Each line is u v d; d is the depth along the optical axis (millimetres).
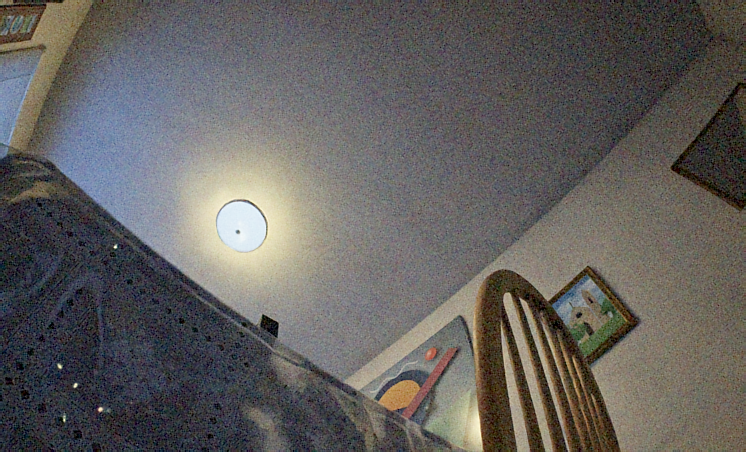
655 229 1398
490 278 487
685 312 1065
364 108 1919
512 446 288
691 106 1516
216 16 1693
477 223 2189
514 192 2100
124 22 1666
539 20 1668
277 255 2296
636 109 1832
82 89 1819
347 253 2284
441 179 2079
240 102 1902
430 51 1780
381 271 2335
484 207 2145
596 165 2005
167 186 2105
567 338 624
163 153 2017
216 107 1911
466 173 2060
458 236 2227
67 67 1748
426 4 1672
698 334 968
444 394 1839
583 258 1697
